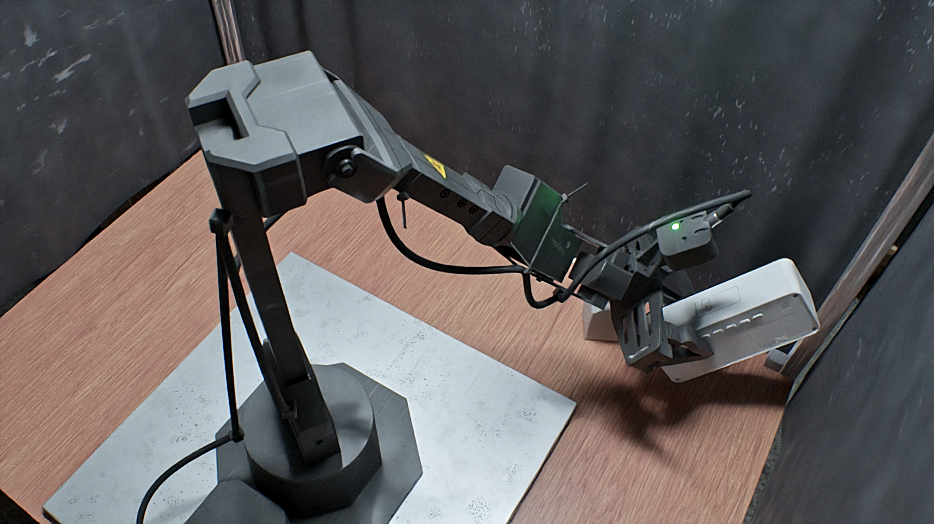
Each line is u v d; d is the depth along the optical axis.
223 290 0.483
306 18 0.912
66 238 0.912
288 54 0.991
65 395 0.804
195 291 0.902
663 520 0.734
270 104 0.425
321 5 0.890
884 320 0.595
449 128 0.910
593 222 0.896
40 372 0.821
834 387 0.671
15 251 0.860
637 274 0.675
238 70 0.439
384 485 0.730
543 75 0.786
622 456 0.779
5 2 0.716
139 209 0.986
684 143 0.741
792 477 0.650
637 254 0.686
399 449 0.755
